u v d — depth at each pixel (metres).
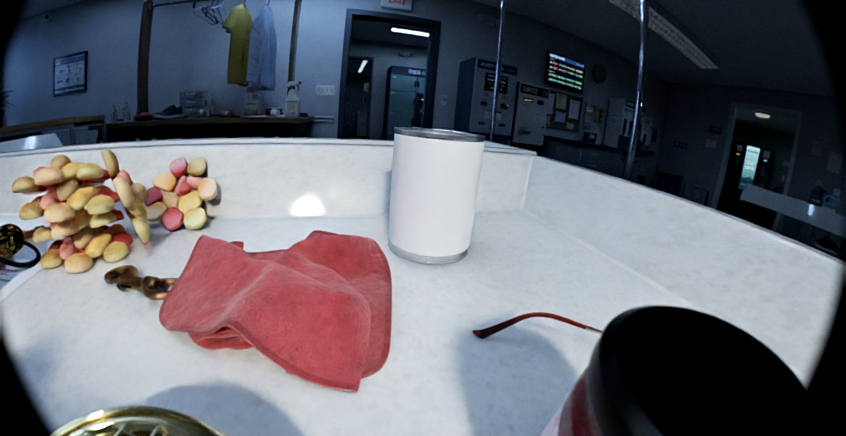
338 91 2.761
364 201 0.341
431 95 3.018
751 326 0.116
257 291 0.120
